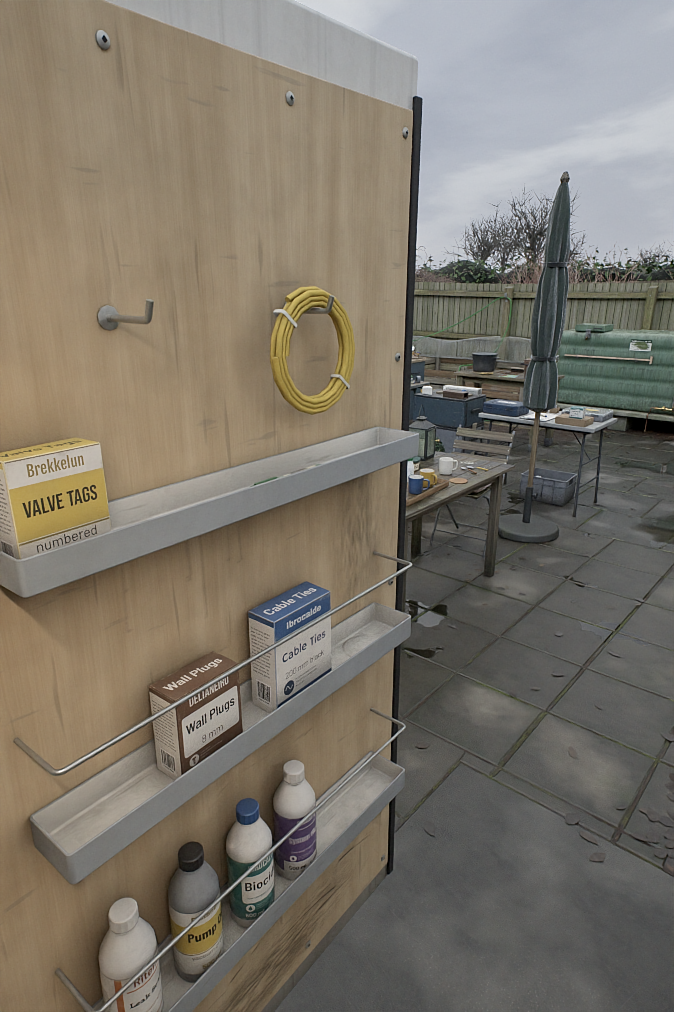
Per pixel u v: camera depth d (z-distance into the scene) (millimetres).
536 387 4512
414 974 1820
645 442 7656
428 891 2056
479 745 2686
